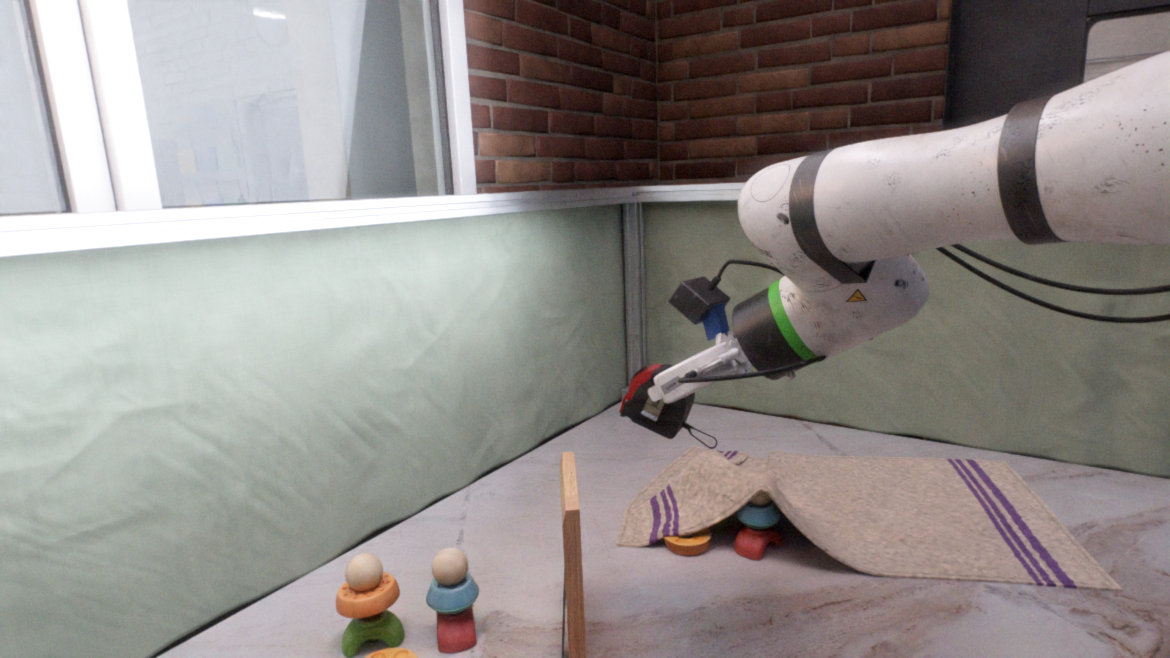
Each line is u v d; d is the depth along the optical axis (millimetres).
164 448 877
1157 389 1251
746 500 1034
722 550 1080
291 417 1016
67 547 791
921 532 1103
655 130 2223
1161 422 1258
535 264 1488
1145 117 385
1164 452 1266
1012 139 452
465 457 1339
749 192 642
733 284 1683
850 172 554
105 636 831
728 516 1064
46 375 761
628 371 1842
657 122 2247
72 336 782
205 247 893
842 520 1151
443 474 1301
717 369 742
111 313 813
